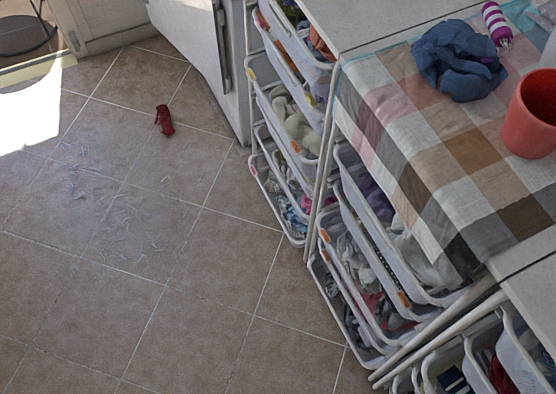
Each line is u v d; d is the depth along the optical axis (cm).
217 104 205.1
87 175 186.7
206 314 163.5
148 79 209.9
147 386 152.2
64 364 154.3
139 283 167.6
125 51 216.9
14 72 207.7
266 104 124.3
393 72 79.2
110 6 200.8
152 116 200.8
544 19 85.5
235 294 167.1
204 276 169.7
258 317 163.7
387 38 82.9
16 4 227.9
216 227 178.6
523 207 68.4
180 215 180.3
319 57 98.4
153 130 197.6
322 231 124.8
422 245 78.9
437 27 78.5
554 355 59.9
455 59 75.6
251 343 159.6
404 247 93.7
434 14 86.1
